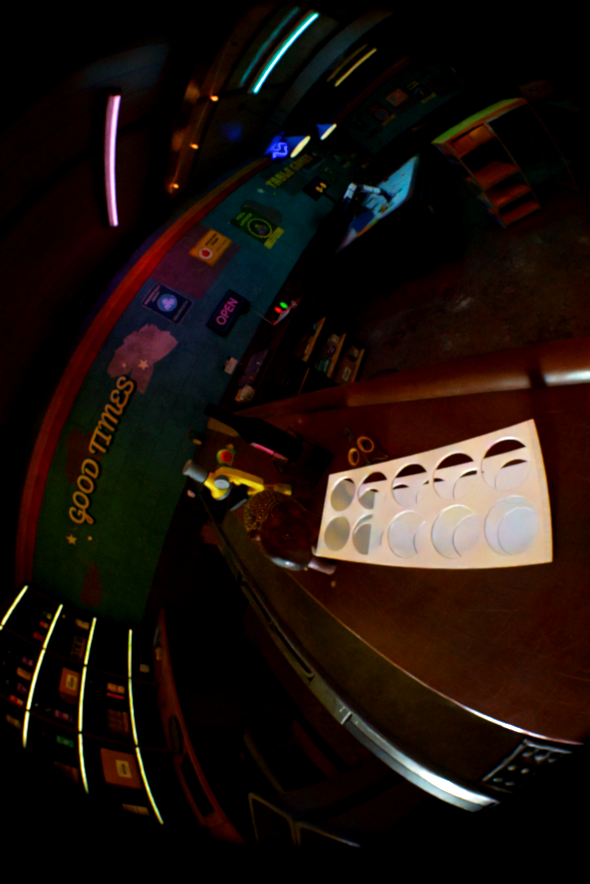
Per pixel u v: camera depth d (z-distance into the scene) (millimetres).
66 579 1343
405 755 91
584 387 147
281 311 2335
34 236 596
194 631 1802
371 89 2014
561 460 154
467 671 126
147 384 1885
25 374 1167
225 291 2237
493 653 120
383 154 3746
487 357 248
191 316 2075
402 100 2074
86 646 950
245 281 2343
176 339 2011
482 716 79
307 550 266
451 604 184
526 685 72
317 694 439
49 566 1269
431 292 2008
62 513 1428
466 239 1798
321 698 422
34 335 1105
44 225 617
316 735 826
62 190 550
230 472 474
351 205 1786
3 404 972
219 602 2097
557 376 172
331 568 333
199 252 2080
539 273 1045
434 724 113
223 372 2235
